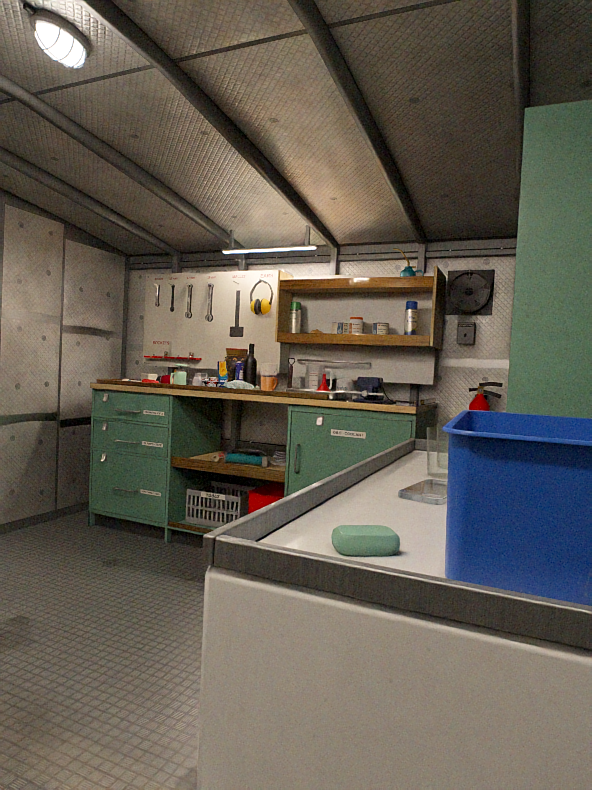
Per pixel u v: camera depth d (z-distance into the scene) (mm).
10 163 2452
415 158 2175
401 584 441
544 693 399
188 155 2331
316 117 1948
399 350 2910
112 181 2674
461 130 1945
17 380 3082
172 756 1383
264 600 493
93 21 1520
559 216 1425
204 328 3401
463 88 1705
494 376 2886
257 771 500
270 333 3213
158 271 3773
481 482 474
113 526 3261
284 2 1397
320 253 3282
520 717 406
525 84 1582
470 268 2926
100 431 3236
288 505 675
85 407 3572
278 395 2727
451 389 2978
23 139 2304
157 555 2851
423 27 1448
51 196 2943
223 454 3222
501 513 470
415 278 2690
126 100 1935
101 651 1872
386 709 448
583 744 389
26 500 3187
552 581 458
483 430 798
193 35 1553
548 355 1443
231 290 3316
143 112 2012
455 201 2516
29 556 2731
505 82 1657
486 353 2899
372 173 2340
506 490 467
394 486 937
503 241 2859
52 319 3281
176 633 2029
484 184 2330
